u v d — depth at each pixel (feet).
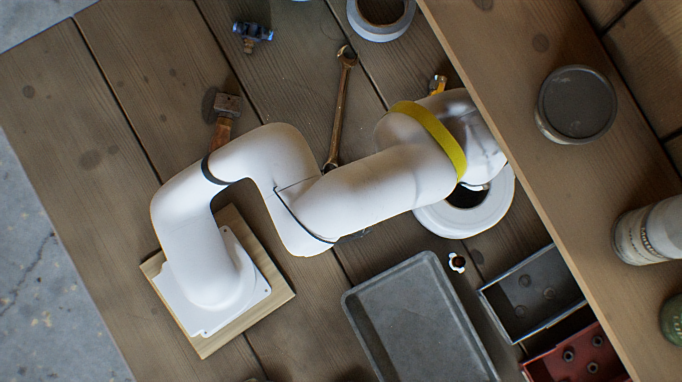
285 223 4.754
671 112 4.341
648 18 4.101
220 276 5.143
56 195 6.090
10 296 8.794
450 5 4.611
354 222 4.542
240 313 6.009
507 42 4.603
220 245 5.201
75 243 6.064
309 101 6.206
